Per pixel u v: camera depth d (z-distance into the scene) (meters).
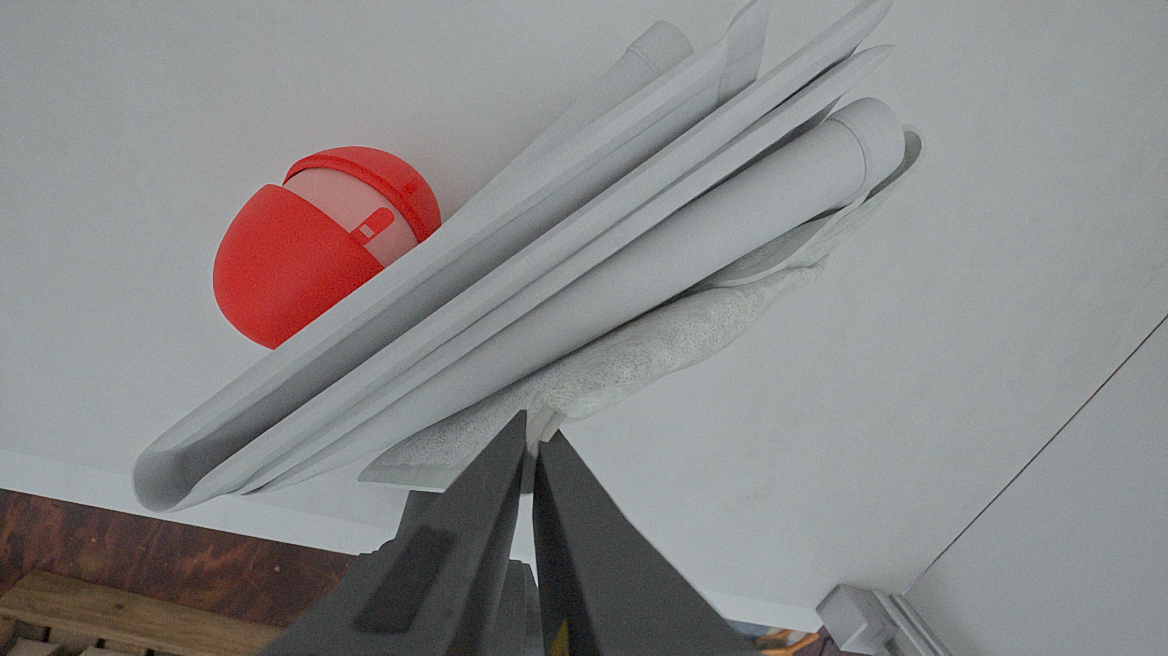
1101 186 0.249
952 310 0.270
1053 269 0.268
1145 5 0.210
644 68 0.124
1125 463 0.295
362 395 0.115
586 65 0.189
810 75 0.110
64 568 1.158
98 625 1.128
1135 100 0.230
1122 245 0.268
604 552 0.056
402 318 0.126
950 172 0.232
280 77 0.175
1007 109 0.222
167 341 0.212
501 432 0.084
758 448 0.295
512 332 0.135
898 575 0.381
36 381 0.211
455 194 0.203
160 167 0.182
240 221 0.139
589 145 0.098
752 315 0.163
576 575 0.052
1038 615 0.310
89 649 1.131
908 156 0.177
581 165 0.101
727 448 0.291
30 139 0.172
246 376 0.111
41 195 0.180
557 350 0.138
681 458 0.289
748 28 0.093
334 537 0.280
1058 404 0.320
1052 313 0.283
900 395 0.294
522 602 0.165
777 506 0.322
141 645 1.164
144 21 0.162
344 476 0.259
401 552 0.051
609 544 0.057
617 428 0.272
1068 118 0.229
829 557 0.356
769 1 0.091
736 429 0.286
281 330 0.142
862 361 0.277
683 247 0.130
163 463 0.122
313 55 0.174
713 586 0.350
